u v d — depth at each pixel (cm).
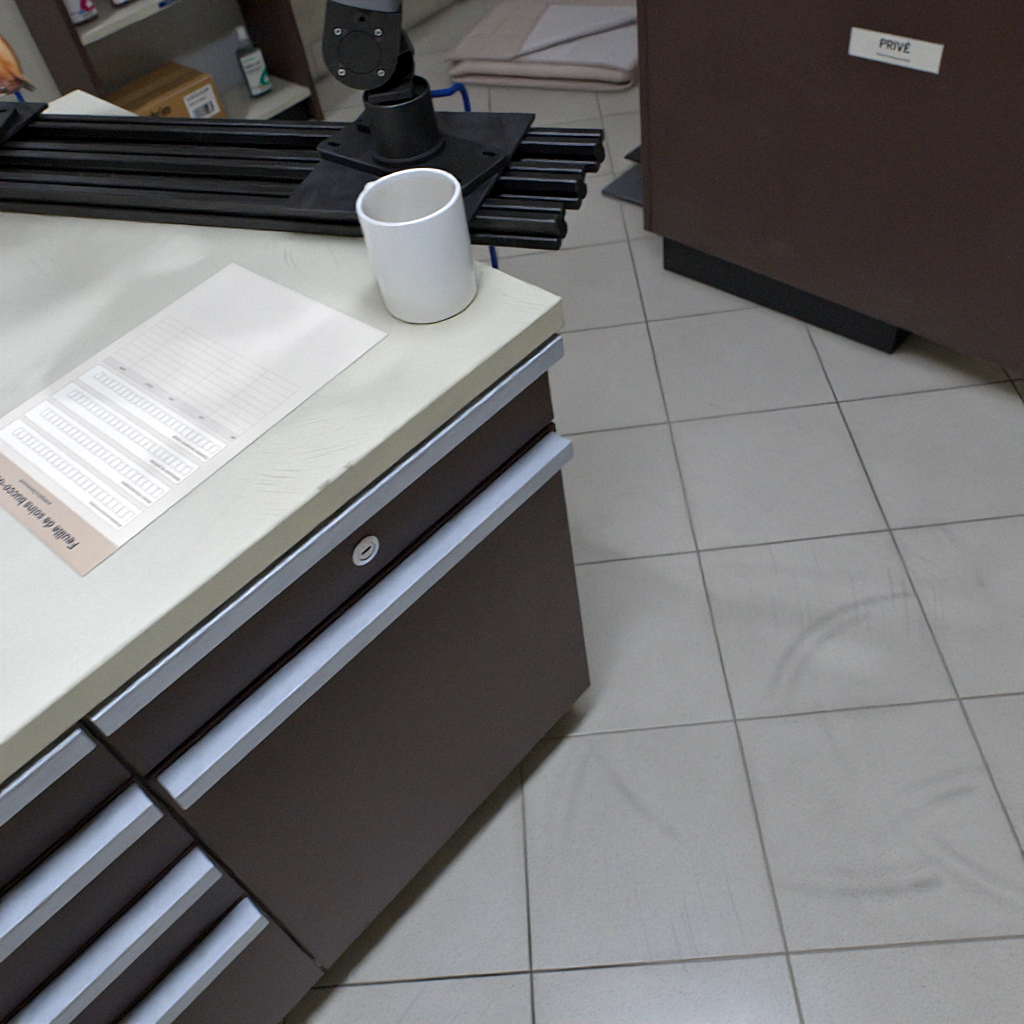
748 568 144.9
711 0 150.2
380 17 75.4
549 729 120.0
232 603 63.8
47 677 57.3
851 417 163.2
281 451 68.1
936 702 126.0
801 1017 103.6
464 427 73.8
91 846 64.9
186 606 60.6
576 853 119.2
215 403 72.8
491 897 117.0
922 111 136.1
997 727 122.3
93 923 71.6
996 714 123.5
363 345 75.1
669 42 161.0
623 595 144.9
